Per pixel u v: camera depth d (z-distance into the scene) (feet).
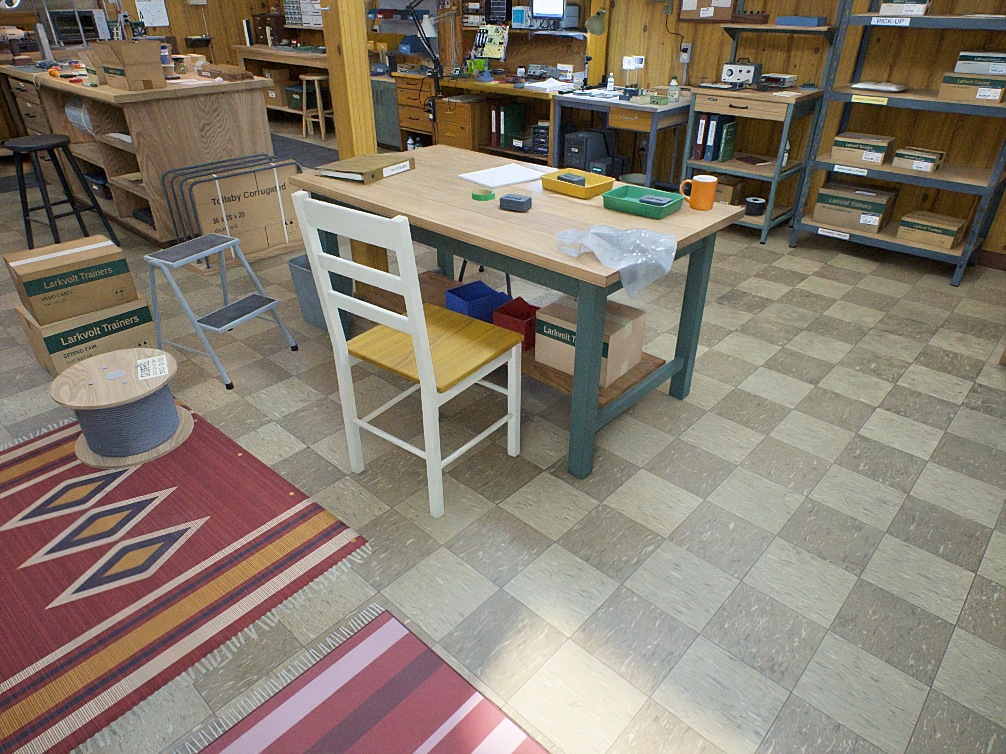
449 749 4.505
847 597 5.632
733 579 5.805
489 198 7.410
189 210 12.604
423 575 5.854
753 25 12.540
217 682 4.963
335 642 5.261
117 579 5.803
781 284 11.463
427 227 6.855
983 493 6.771
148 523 6.404
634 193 7.382
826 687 4.914
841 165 11.876
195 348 9.510
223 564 5.950
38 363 9.139
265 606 5.547
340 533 6.281
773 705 4.793
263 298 9.048
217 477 6.998
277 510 6.557
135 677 4.983
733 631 5.340
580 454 6.810
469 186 7.930
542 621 5.429
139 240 13.521
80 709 4.764
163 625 5.386
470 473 7.069
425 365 5.547
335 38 8.428
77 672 5.020
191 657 5.129
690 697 4.848
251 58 23.279
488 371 6.388
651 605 5.565
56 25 18.818
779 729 4.639
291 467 7.165
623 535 6.271
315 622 5.427
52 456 7.317
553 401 8.280
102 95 11.206
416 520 6.453
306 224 5.518
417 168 8.707
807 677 4.985
